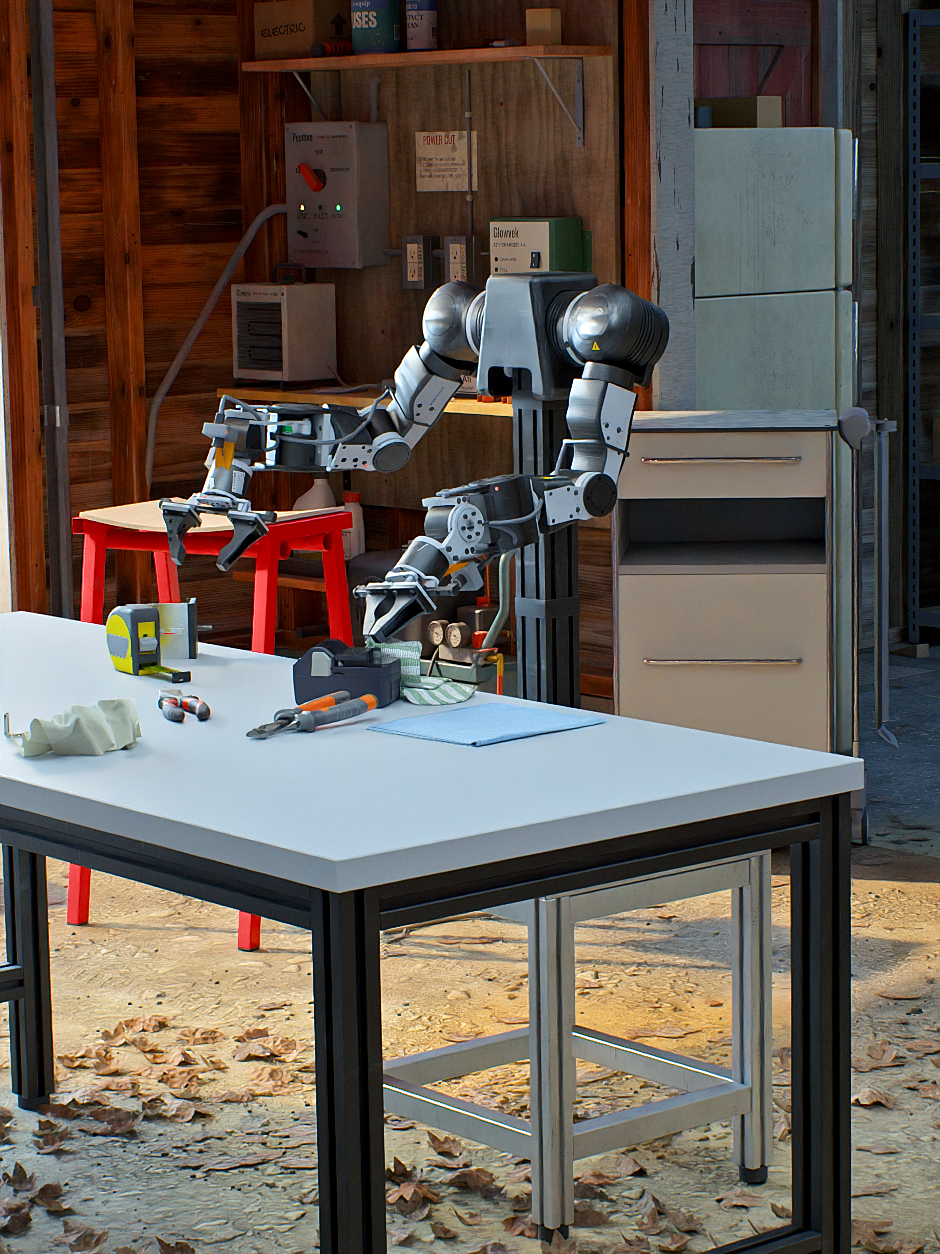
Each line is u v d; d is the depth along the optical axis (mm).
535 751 3559
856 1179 4413
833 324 7202
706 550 6513
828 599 6262
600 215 6733
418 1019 5276
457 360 4429
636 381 4155
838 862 3485
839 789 3457
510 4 6862
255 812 3251
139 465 7372
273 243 7568
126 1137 4667
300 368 7145
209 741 3659
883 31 9082
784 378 7108
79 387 7351
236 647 7611
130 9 7238
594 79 6702
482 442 7079
